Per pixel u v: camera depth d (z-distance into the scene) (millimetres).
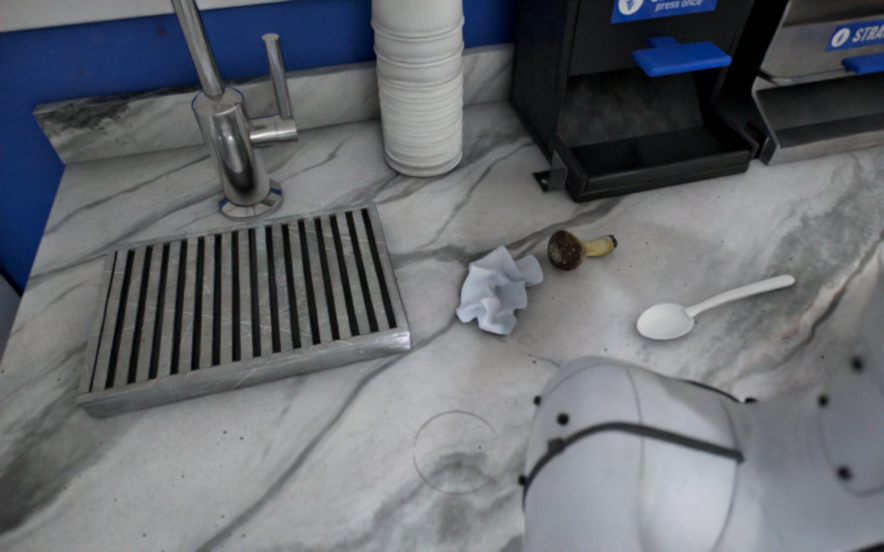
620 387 239
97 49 519
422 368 401
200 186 545
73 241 494
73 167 568
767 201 522
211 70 427
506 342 416
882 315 141
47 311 441
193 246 454
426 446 361
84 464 355
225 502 338
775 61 540
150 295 419
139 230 503
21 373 402
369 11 556
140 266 439
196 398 387
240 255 446
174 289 423
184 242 462
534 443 267
